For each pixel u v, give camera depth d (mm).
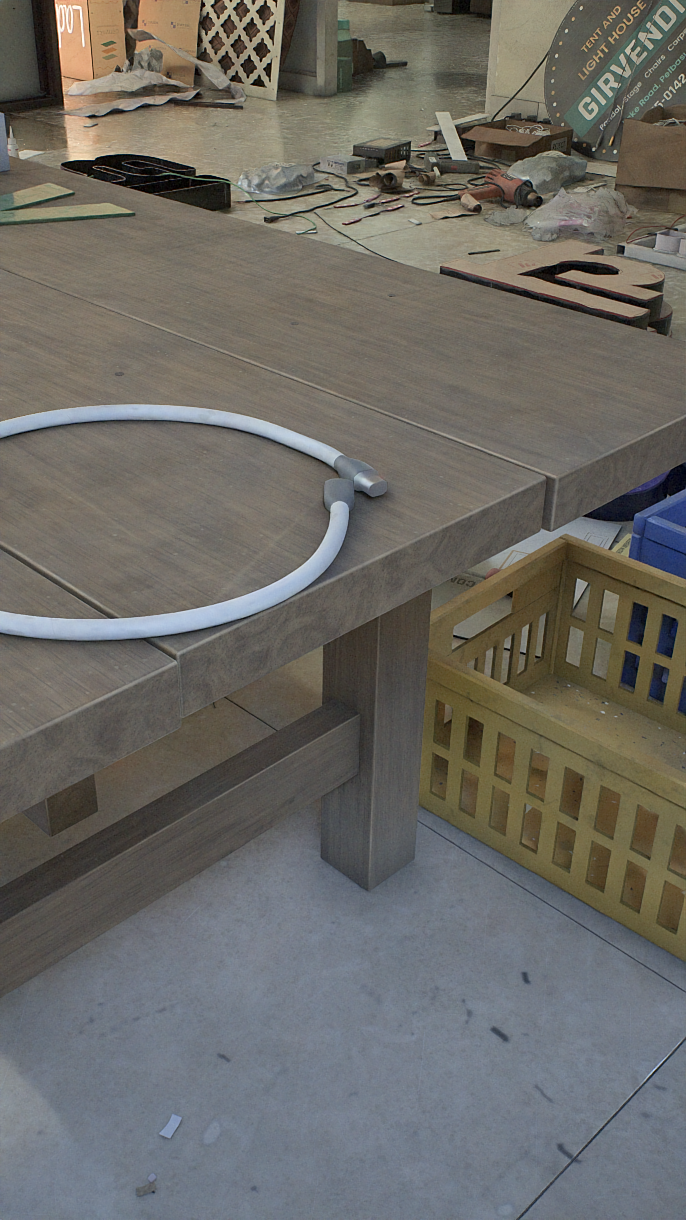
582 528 1618
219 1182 802
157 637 444
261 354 710
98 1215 781
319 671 1321
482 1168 814
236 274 852
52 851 1070
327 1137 832
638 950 983
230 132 4108
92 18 4916
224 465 575
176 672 432
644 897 974
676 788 904
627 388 672
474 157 3804
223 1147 824
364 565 495
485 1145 829
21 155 3696
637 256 2798
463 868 1061
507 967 965
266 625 464
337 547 494
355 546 507
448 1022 917
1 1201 788
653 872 957
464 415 634
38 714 402
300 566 492
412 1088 867
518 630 1230
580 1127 842
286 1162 815
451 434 612
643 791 933
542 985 950
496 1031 911
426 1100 858
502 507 552
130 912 838
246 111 4483
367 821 997
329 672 960
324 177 3505
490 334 748
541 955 976
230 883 1040
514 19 4103
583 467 583
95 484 554
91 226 961
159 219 984
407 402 648
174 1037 901
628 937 995
